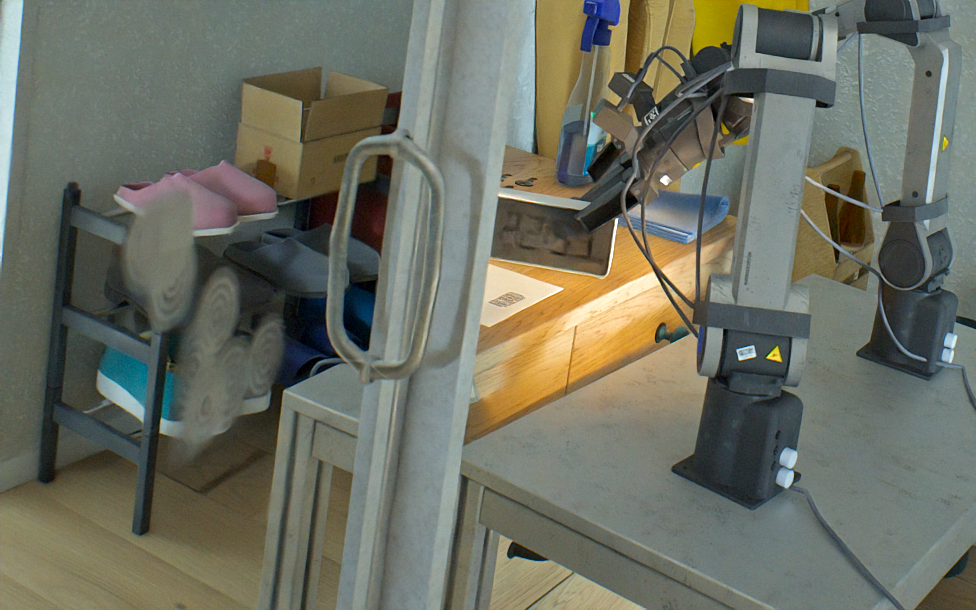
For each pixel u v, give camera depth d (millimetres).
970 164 2835
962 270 2857
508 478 1242
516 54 968
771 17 1337
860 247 2811
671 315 1746
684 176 2654
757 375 1270
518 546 1512
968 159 2837
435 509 1007
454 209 982
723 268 1858
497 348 1379
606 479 1267
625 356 1658
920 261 1593
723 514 1238
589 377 1589
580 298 1533
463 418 1007
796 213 1287
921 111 1605
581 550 1204
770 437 1259
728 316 1272
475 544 1266
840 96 2960
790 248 1285
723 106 1333
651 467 1302
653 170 1371
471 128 971
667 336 1716
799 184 1287
